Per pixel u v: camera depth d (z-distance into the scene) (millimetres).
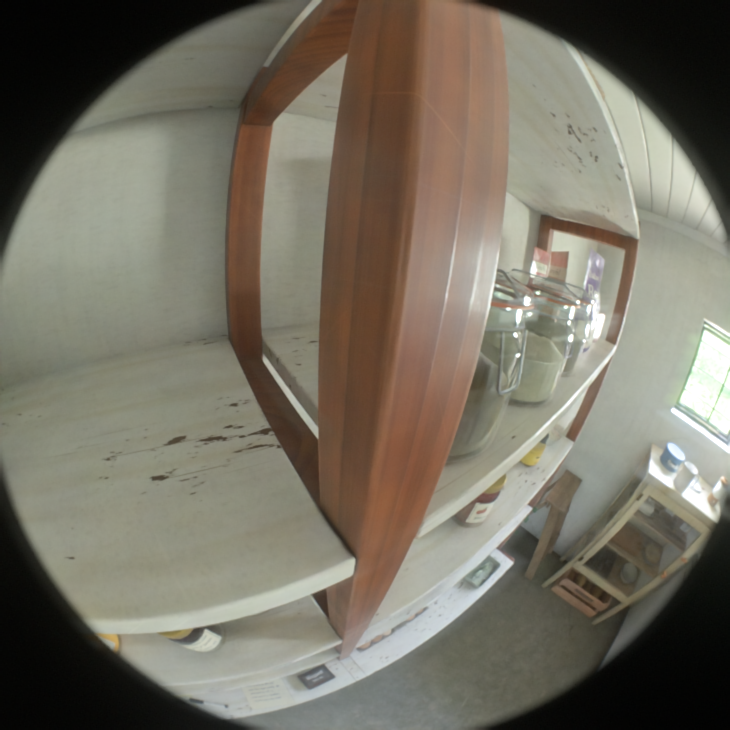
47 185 97
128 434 146
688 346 756
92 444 125
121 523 87
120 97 81
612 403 1245
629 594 723
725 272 425
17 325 132
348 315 74
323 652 384
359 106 51
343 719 531
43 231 123
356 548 105
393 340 62
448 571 358
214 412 188
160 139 175
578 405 877
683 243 643
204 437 163
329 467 108
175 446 149
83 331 213
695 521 457
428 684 769
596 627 808
